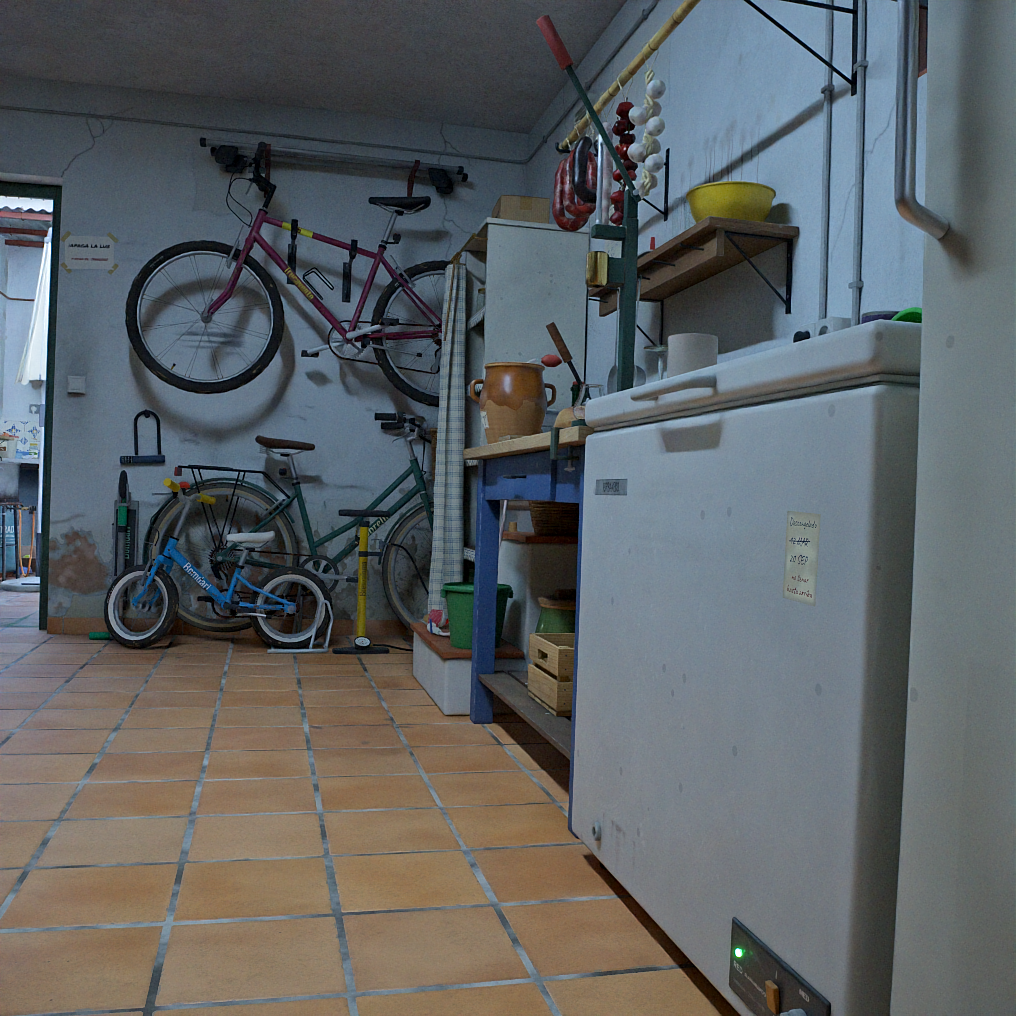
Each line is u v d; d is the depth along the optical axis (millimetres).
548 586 3076
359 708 3077
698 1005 1301
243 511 4542
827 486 1035
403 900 1618
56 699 3025
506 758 2542
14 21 3751
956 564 842
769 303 2426
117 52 4021
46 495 4455
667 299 3059
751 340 2513
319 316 4607
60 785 2158
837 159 2140
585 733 1784
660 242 3127
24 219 6420
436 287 4737
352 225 4636
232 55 4035
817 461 1056
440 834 1947
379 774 2356
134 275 4406
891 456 959
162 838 1859
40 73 4242
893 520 961
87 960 1359
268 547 4571
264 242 4214
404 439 4714
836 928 988
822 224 2168
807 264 2255
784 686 1108
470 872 1753
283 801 2118
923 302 897
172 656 3892
